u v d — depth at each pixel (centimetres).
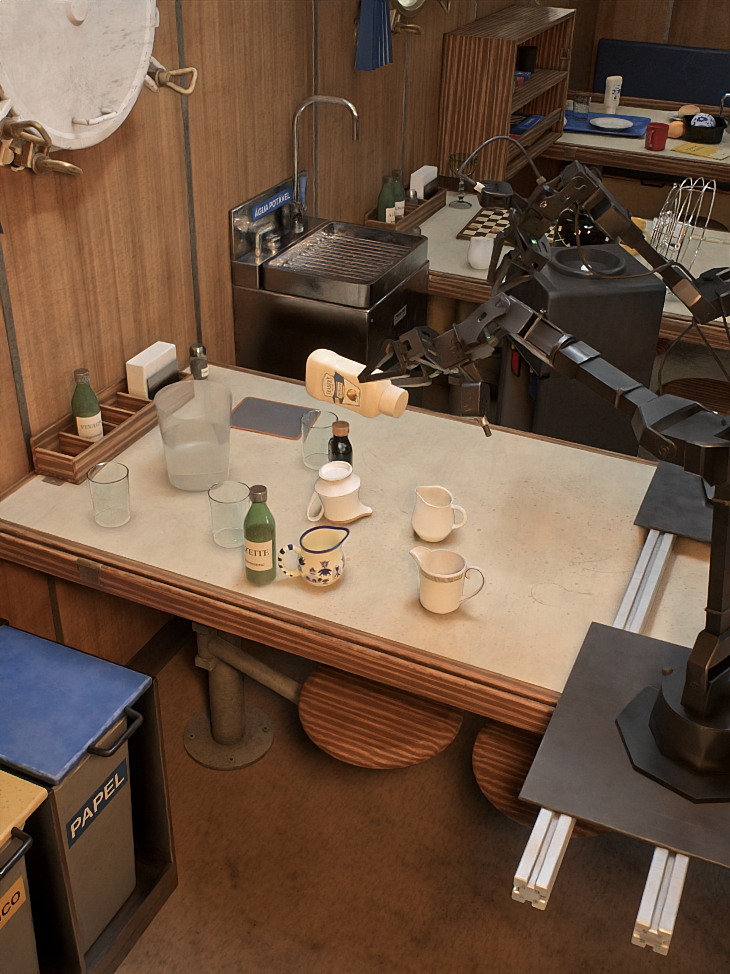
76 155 200.3
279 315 260.5
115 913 208.3
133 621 258.2
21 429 204.4
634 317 239.1
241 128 250.1
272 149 265.3
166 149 225.4
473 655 165.6
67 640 234.9
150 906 209.7
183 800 237.8
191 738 251.5
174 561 184.9
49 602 225.5
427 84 345.2
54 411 212.1
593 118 452.8
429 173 340.5
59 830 173.1
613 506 201.6
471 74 348.8
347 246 276.0
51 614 227.2
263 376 245.2
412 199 340.1
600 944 209.2
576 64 502.9
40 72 176.3
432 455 216.4
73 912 183.3
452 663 164.0
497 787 183.3
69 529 192.6
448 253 314.3
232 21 236.4
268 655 278.6
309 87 275.0
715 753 136.7
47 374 207.5
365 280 257.1
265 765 246.8
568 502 202.5
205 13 226.6
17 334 197.1
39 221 195.3
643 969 204.8
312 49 271.8
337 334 256.0
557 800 135.6
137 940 208.1
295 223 275.1
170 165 228.0
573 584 181.1
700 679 133.8
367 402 150.6
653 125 413.5
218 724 247.4
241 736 251.0
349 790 240.9
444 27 347.0
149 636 266.9
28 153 180.2
